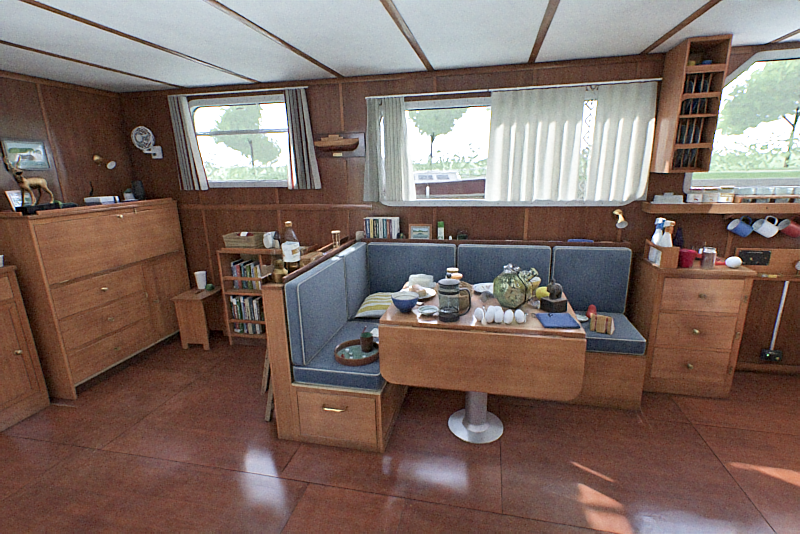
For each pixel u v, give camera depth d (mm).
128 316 2883
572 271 2563
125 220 2833
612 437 2075
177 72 2575
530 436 2094
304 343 1958
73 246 2489
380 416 1945
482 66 2578
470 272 2711
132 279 2904
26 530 1619
